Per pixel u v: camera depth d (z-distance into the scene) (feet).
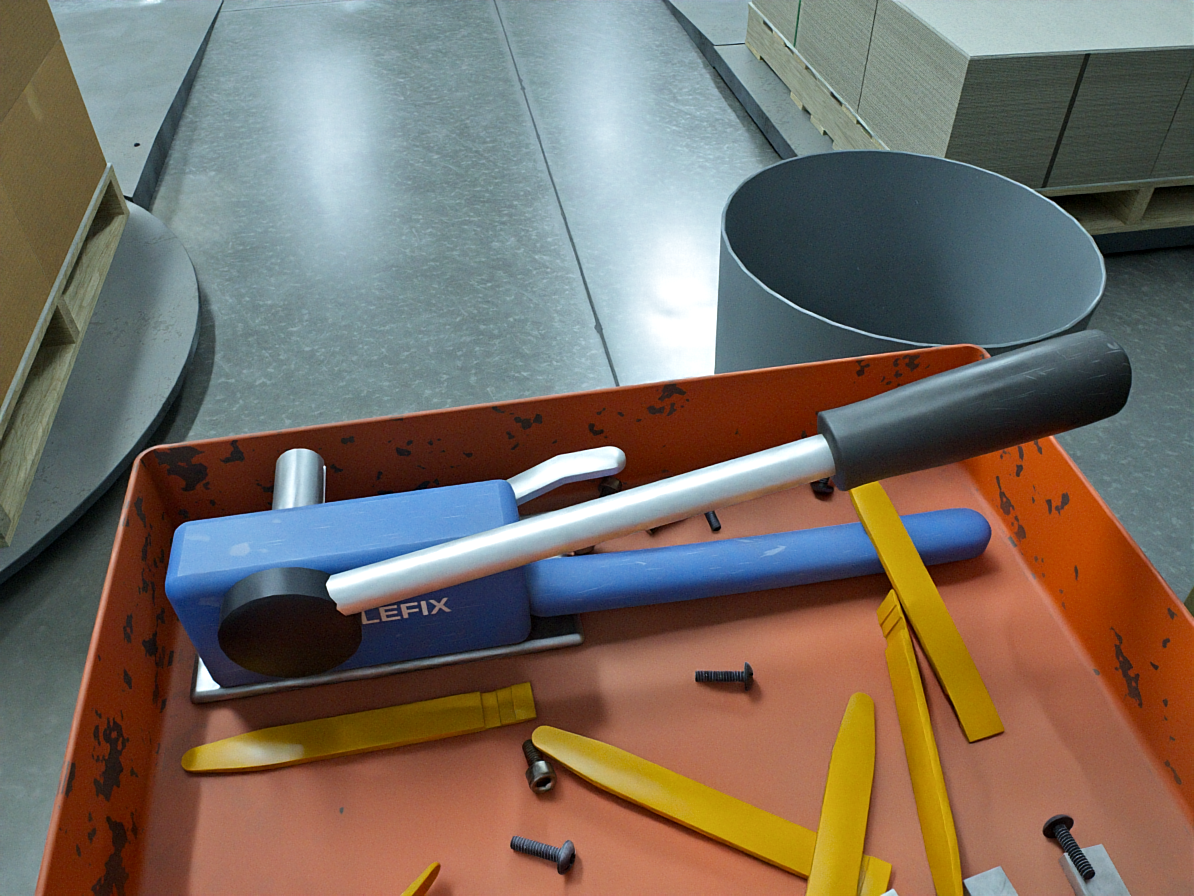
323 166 7.813
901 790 1.035
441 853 0.988
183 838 0.998
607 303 6.297
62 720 4.011
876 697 1.123
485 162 7.826
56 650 4.280
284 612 0.947
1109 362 0.919
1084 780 1.039
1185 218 6.553
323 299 6.363
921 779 1.019
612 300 6.322
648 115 8.488
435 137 8.191
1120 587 1.081
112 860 0.918
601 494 1.348
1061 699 1.116
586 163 7.795
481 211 7.220
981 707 1.092
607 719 1.105
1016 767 1.052
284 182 7.615
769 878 0.966
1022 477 1.258
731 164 7.769
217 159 7.947
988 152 5.871
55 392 5.199
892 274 3.967
